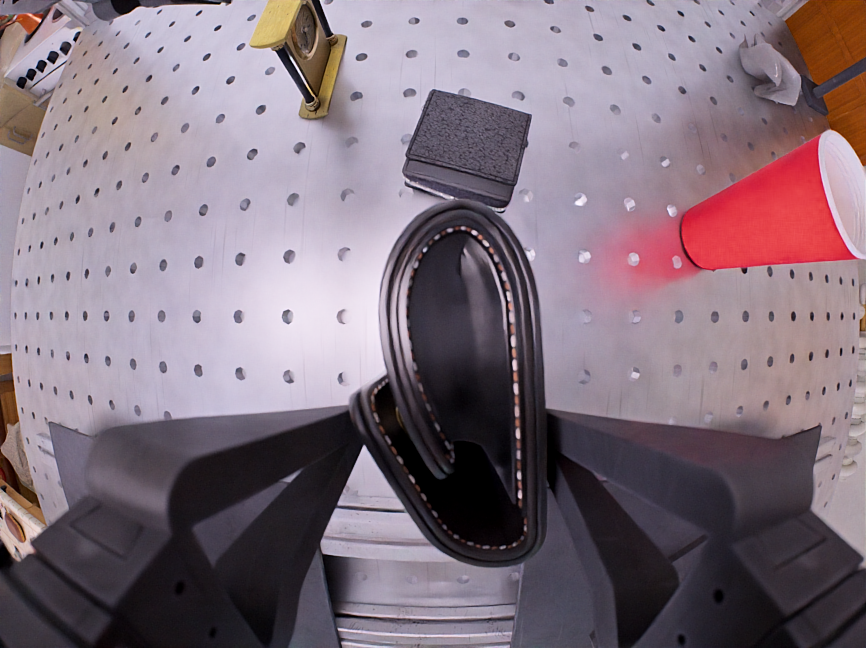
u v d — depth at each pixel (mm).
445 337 85
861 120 366
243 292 265
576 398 268
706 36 273
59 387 261
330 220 266
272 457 50
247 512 218
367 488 266
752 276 271
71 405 261
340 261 266
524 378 77
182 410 264
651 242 270
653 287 270
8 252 464
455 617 250
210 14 265
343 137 267
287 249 266
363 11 268
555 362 268
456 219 78
